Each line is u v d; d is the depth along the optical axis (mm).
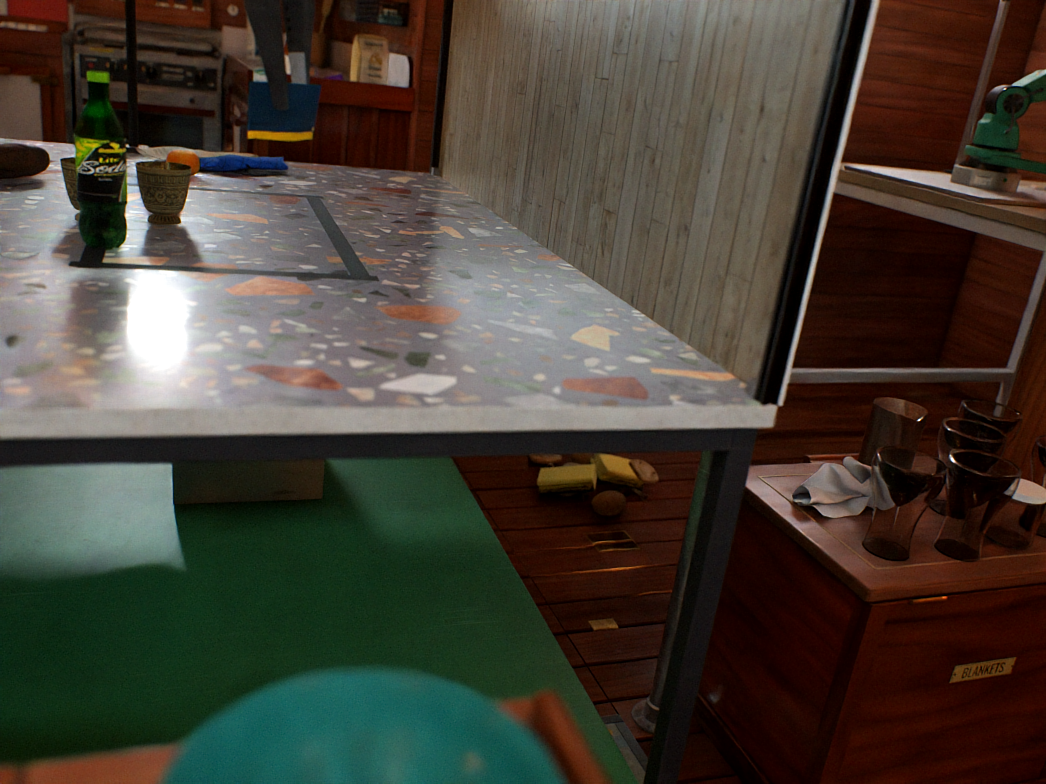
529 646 1473
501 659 1433
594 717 1333
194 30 3964
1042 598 1410
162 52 3745
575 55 1529
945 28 3360
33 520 1642
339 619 1479
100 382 833
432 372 966
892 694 1373
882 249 3633
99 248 1272
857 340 3760
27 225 1345
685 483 2682
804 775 1423
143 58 3469
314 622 1463
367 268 1353
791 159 979
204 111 3535
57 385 815
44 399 784
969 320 3800
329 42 4138
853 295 3668
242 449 842
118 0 3730
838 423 3328
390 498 1884
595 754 1263
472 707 465
